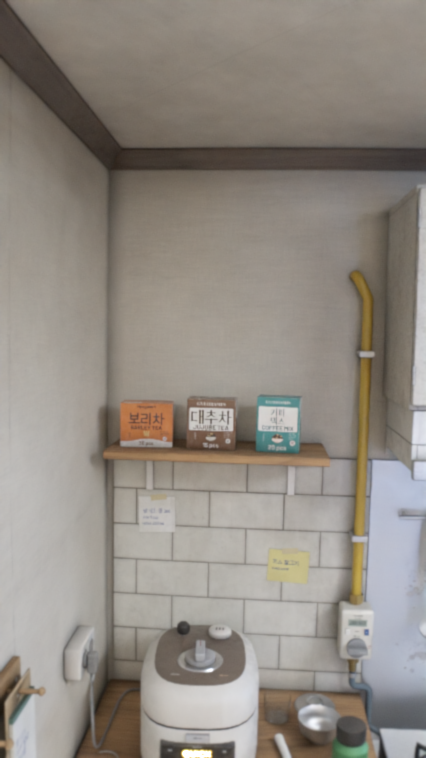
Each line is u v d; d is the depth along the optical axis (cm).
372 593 166.9
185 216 164.3
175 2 86.6
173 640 149.1
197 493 168.8
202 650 138.1
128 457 149.3
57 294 125.8
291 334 164.4
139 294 166.8
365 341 157.4
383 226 160.5
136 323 167.5
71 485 138.3
